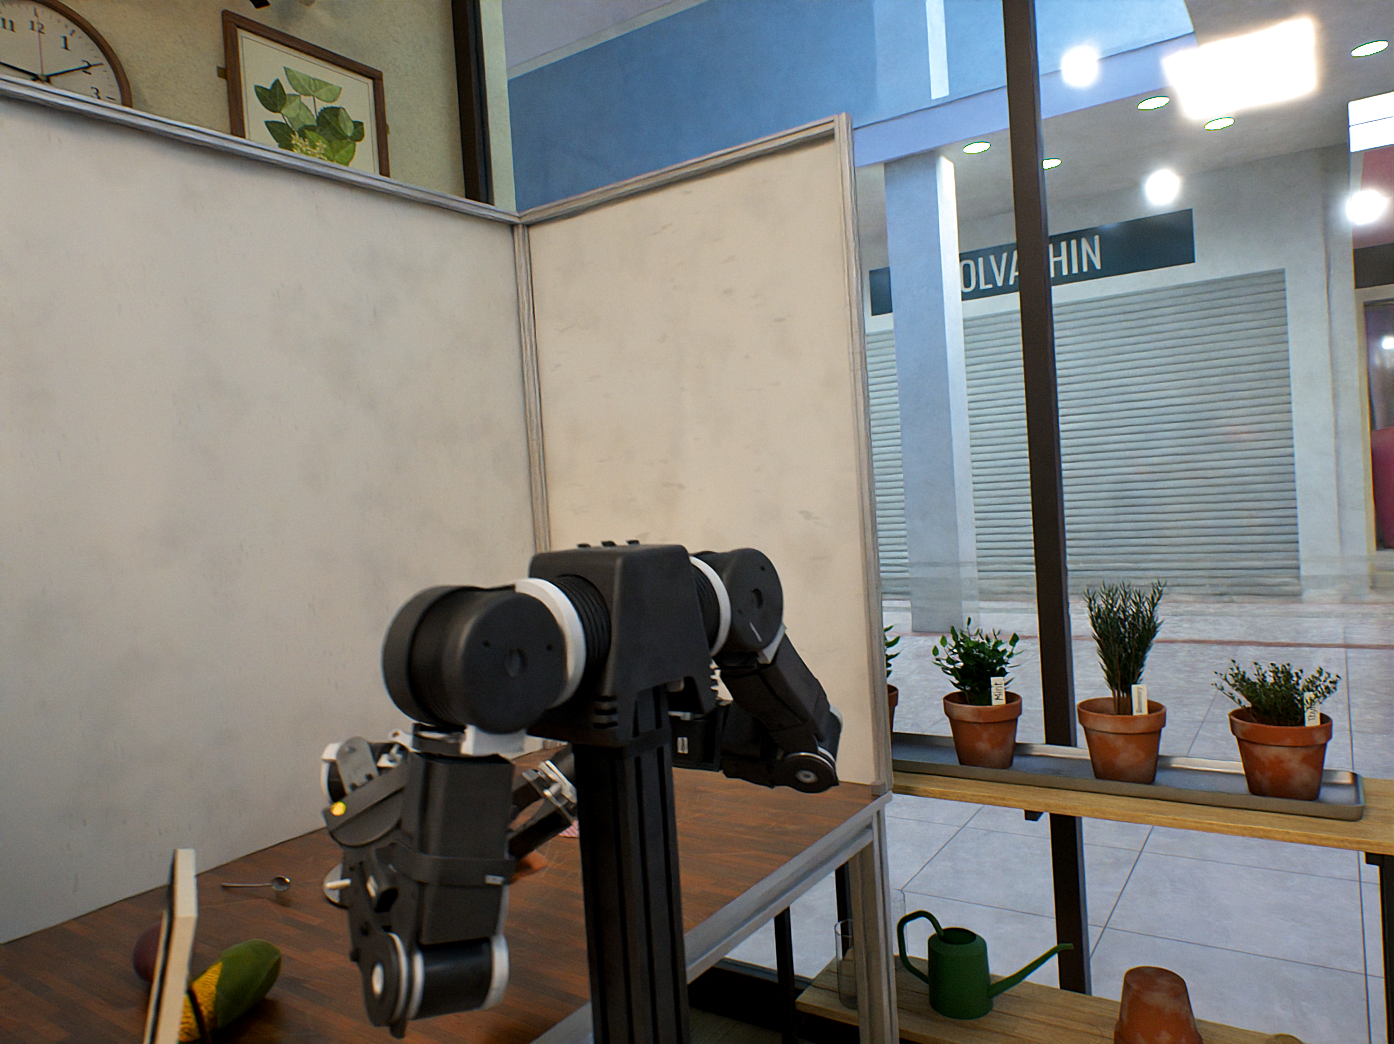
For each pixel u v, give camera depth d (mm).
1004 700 1689
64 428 1236
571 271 1847
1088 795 1552
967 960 1733
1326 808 1385
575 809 986
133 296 1309
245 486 1432
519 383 1896
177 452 1348
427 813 664
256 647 1436
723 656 978
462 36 2631
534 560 822
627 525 1800
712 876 1219
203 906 1230
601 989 833
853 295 1485
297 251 1513
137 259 1315
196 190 1389
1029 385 1863
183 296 1366
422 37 2559
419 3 2555
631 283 1762
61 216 1243
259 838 1427
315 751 1505
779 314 1588
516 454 1884
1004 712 1674
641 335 1756
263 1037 910
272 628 1457
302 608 1497
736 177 1620
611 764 811
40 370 1215
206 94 2054
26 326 1204
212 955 1089
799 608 1598
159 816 1311
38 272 1218
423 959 652
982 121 7358
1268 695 1435
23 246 1205
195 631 1359
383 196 1652
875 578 1498
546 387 1898
